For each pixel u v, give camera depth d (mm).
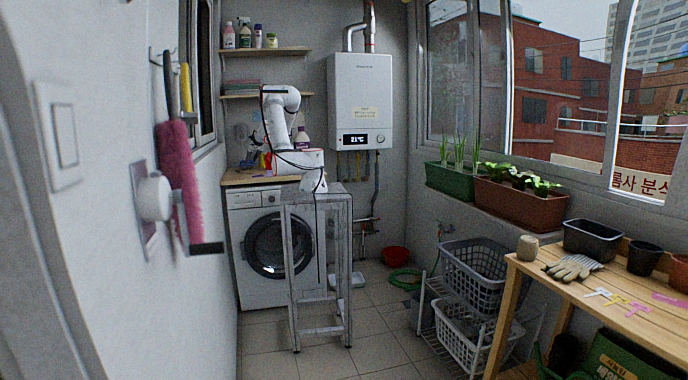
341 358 1701
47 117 260
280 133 1608
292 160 1560
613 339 943
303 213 2058
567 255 992
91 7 348
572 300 760
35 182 264
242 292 2090
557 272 862
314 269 2177
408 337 1856
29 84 244
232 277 2102
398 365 1628
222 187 2023
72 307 304
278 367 1629
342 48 2428
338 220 1922
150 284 570
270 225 1989
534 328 1456
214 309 1257
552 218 1215
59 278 293
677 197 800
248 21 2100
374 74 2277
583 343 1142
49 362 304
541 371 1056
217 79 2083
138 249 530
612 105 980
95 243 369
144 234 556
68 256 298
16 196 255
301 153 1592
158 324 577
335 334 1742
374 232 2853
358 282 2530
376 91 2313
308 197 1565
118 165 466
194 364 793
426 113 2501
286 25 2278
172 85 668
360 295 2347
